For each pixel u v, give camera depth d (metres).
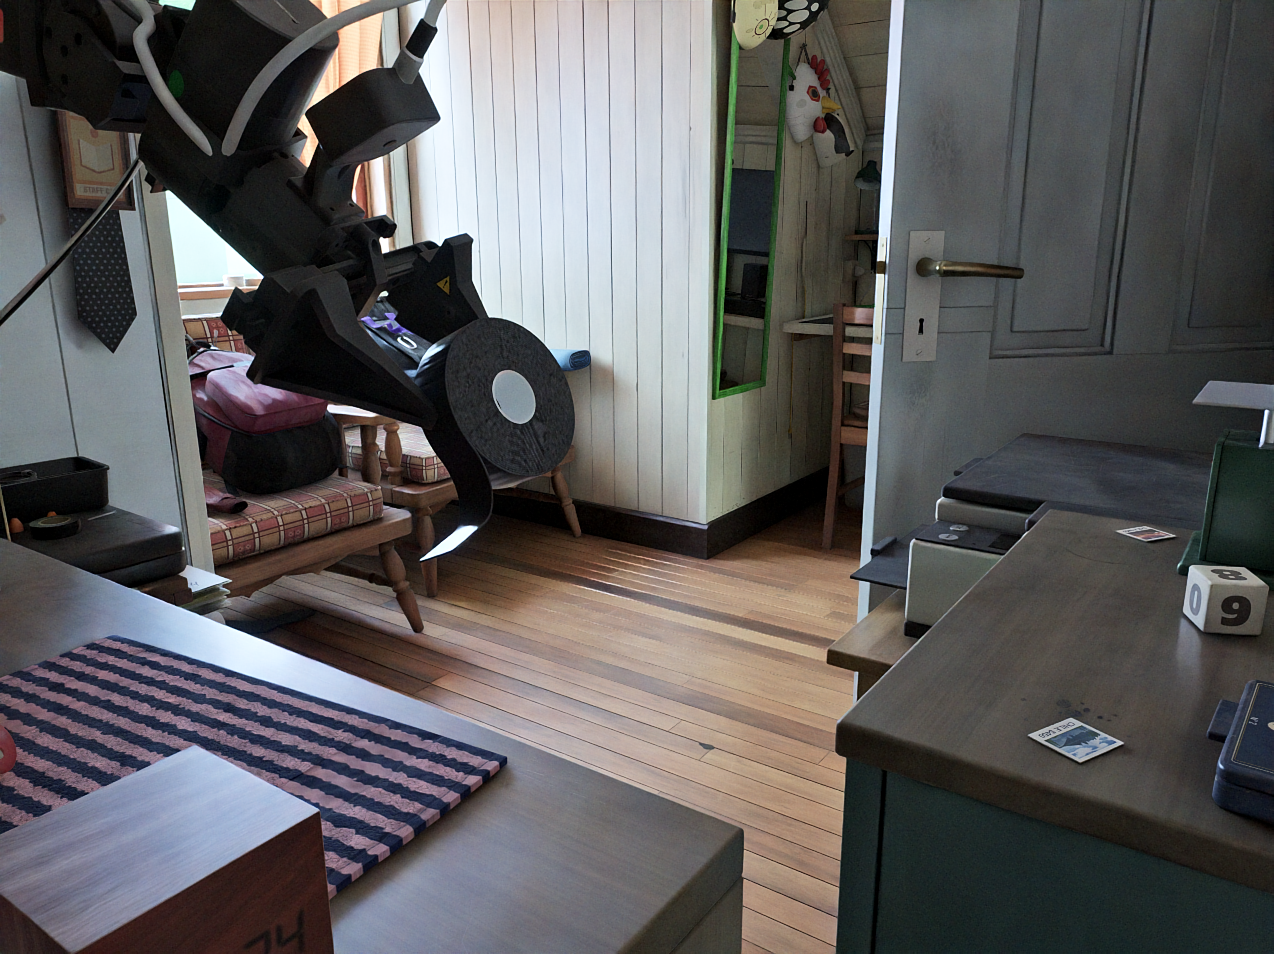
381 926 0.391
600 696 2.157
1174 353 1.392
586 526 3.316
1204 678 0.471
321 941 0.332
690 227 2.847
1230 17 1.291
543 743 1.960
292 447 2.261
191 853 0.301
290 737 0.530
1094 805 0.373
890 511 1.379
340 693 0.591
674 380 2.997
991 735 0.419
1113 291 1.355
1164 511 0.877
